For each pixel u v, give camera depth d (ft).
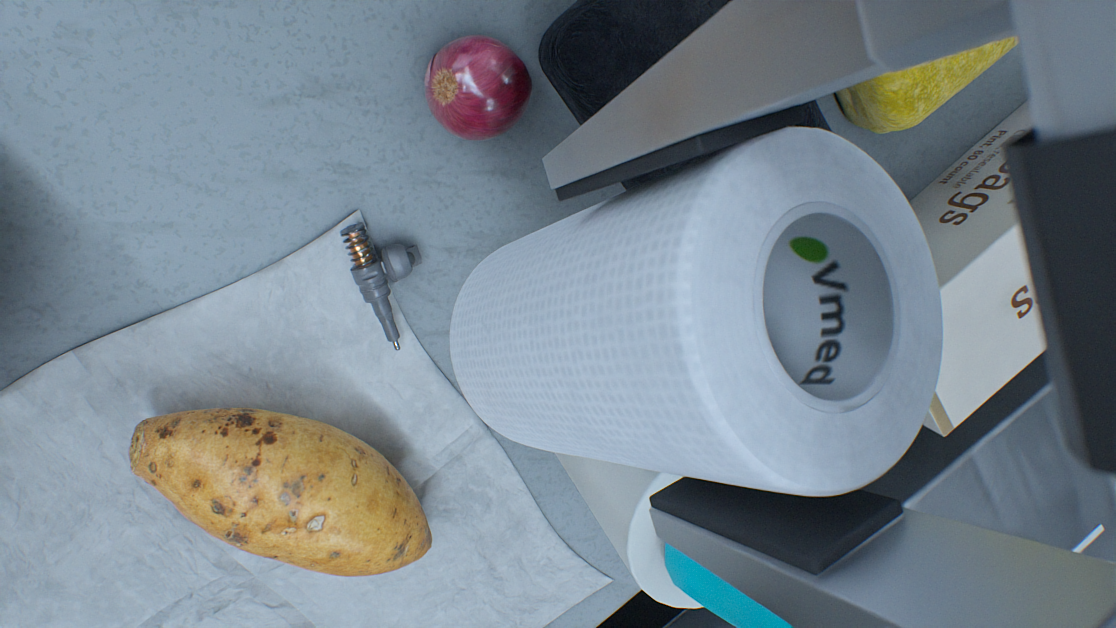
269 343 0.829
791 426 0.248
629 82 0.744
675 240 0.242
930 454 1.202
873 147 0.997
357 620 0.986
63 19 0.678
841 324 0.302
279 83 0.749
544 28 0.813
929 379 0.286
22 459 0.788
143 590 0.878
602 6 0.719
